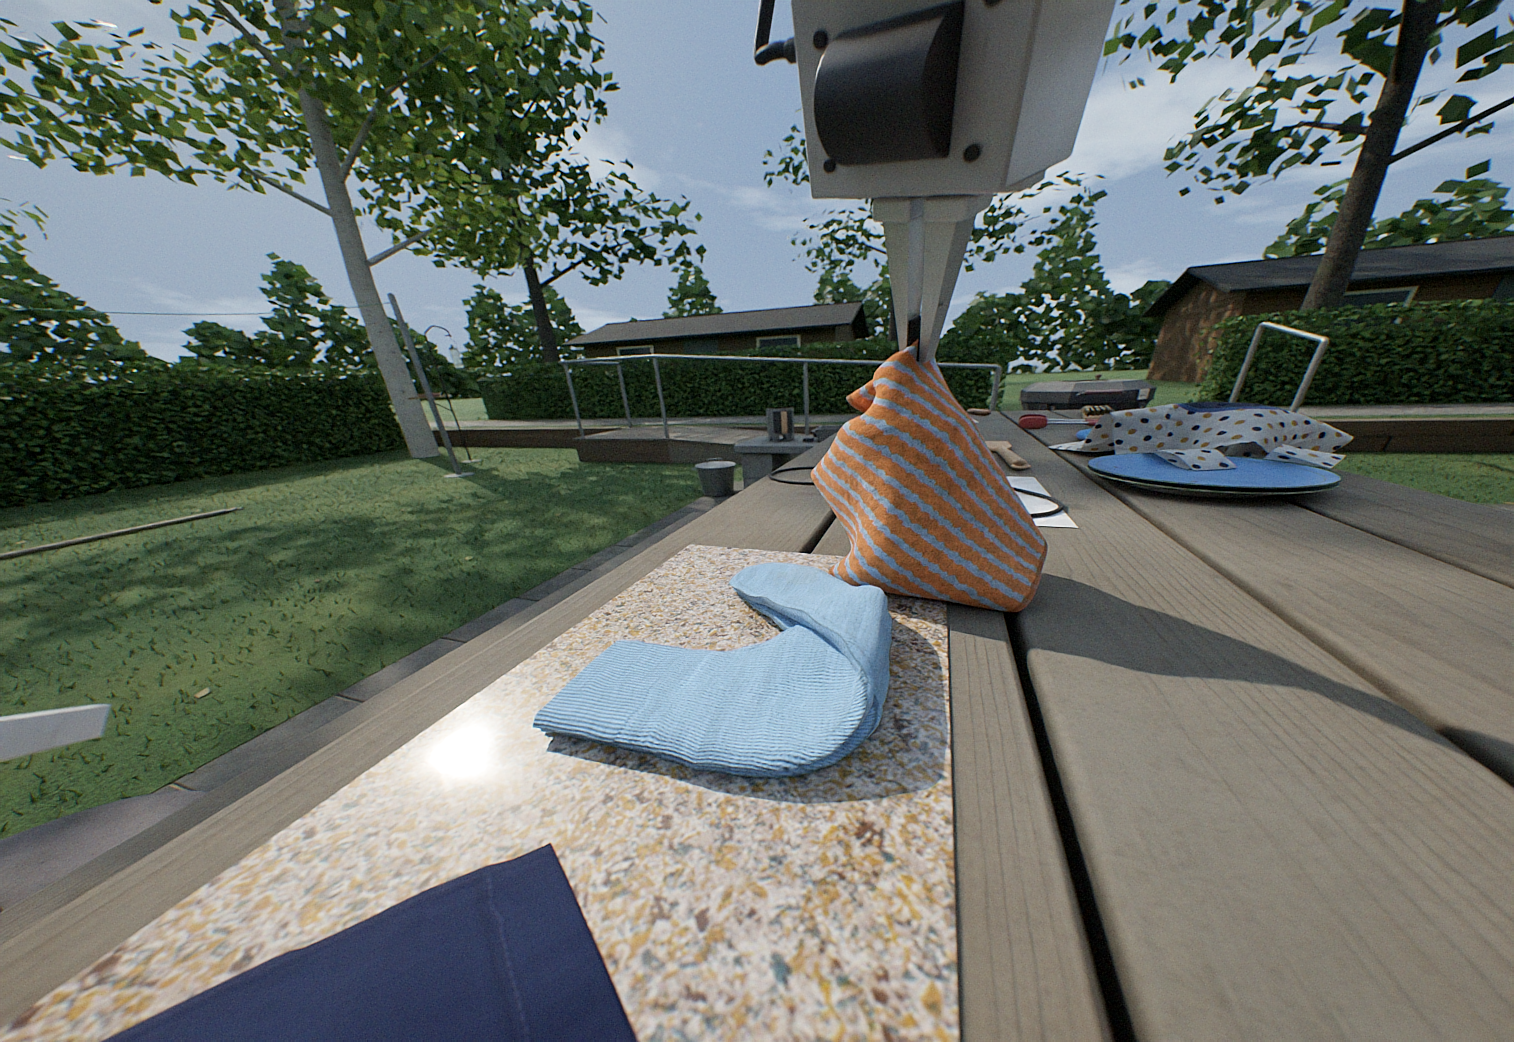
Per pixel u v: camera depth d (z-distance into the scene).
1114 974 0.129
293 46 4.023
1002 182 0.183
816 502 0.575
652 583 0.361
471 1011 0.112
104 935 0.139
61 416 4.023
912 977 0.120
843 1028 0.111
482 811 0.172
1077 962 0.122
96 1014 0.120
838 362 3.602
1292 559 0.356
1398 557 0.351
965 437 0.291
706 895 0.141
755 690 0.213
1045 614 0.294
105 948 0.136
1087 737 0.196
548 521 2.699
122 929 0.140
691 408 6.909
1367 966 0.119
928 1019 0.112
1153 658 0.246
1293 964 0.120
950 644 0.266
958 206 0.213
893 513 0.291
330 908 0.142
